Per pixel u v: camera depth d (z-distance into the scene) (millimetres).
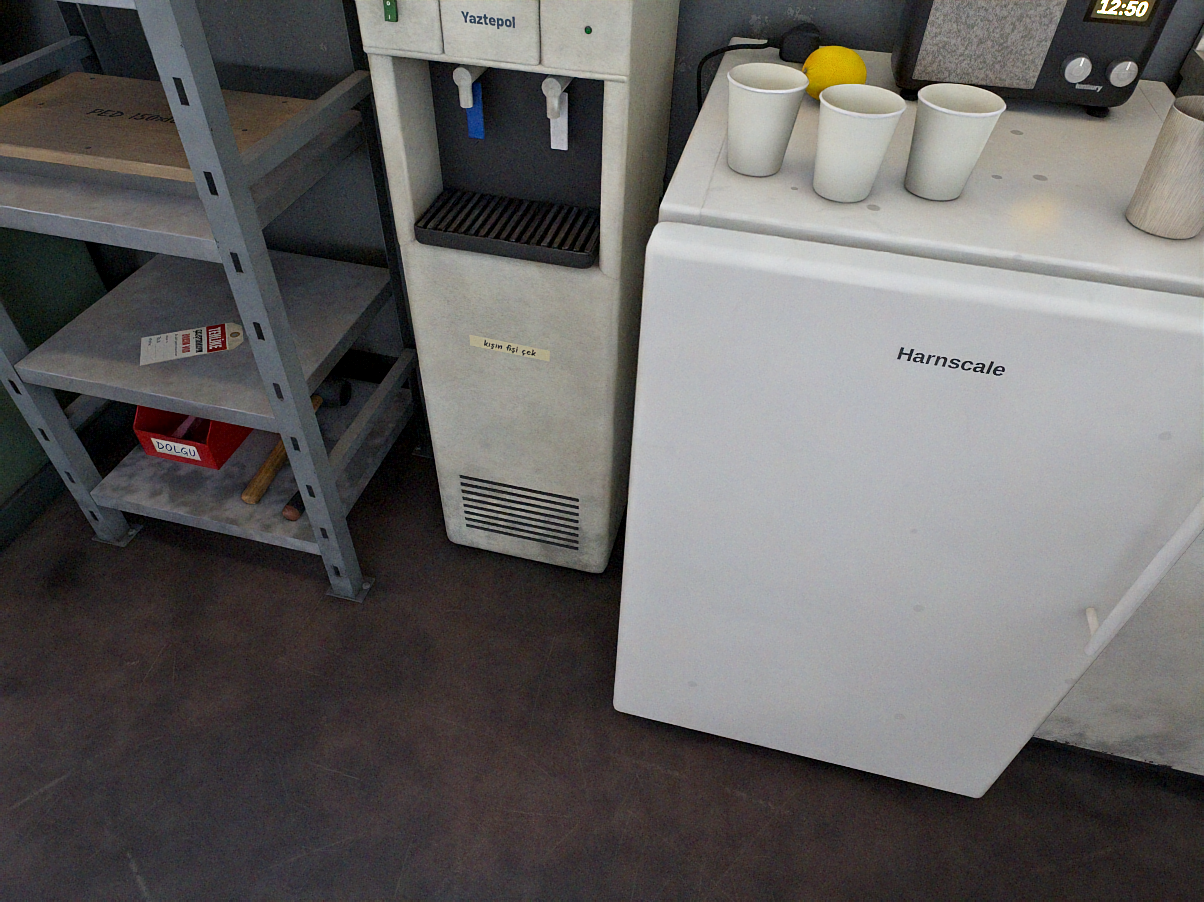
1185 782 1224
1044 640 895
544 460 1286
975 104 732
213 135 858
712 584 971
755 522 881
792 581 932
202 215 994
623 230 995
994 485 768
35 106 1101
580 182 1067
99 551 1488
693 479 860
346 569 1368
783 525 874
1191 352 633
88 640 1351
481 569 1482
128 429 1729
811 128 865
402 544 1519
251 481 1404
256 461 1473
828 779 1212
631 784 1198
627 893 1090
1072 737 1149
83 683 1293
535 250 1014
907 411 735
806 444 790
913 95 929
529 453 1283
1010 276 660
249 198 935
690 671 1110
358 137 1224
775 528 880
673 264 693
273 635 1367
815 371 730
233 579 1450
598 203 1081
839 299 676
